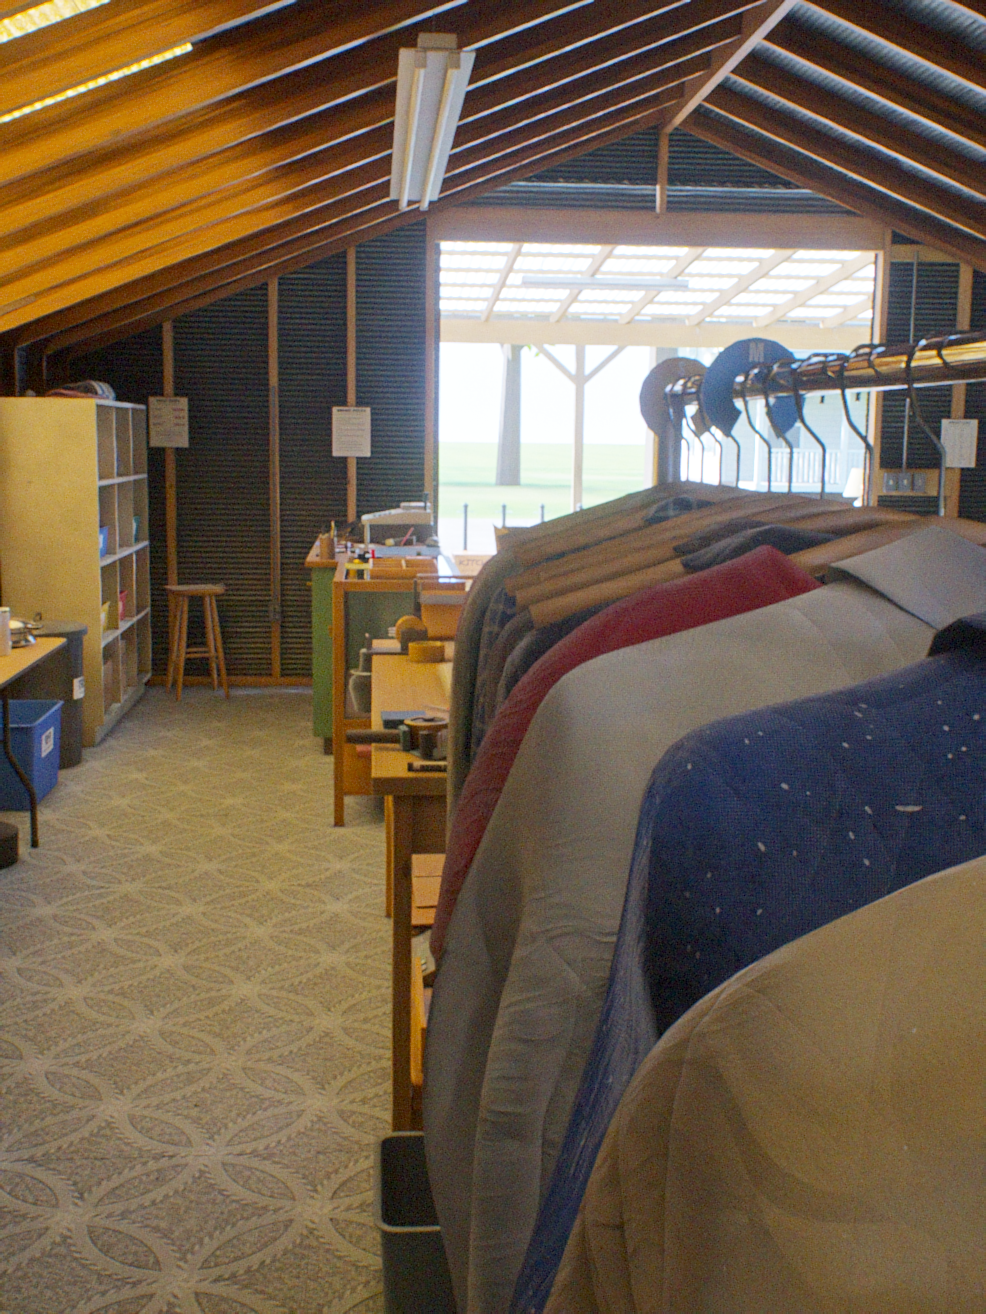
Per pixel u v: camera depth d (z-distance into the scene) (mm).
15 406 6662
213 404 8480
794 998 296
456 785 1392
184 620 8107
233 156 5269
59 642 5197
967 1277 283
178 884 4835
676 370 1494
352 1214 2808
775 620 662
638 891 480
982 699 477
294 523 8615
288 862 5099
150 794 6028
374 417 8563
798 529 913
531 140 7111
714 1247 299
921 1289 281
